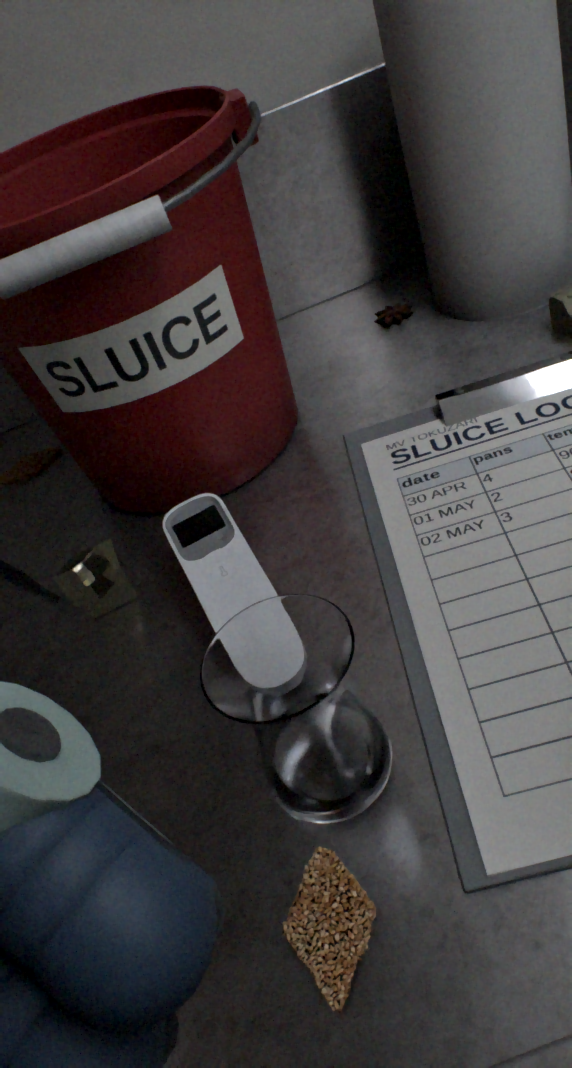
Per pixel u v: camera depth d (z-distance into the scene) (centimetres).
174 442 50.0
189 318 45.6
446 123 51.7
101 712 43.0
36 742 5.5
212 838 35.4
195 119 51.3
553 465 45.6
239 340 48.8
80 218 39.5
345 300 70.3
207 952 5.4
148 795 38.1
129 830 5.5
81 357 45.3
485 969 28.2
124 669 44.9
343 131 63.4
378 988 28.8
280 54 60.5
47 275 39.0
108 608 48.7
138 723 41.6
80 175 56.2
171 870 5.4
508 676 36.2
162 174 40.4
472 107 50.5
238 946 31.5
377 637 40.9
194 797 37.2
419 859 31.8
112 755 40.6
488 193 53.9
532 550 41.4
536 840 30.5
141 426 48.9
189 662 43.7
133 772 39.4
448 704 36.1
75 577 46.3
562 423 48.1
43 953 5.1
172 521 45.8
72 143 55.5
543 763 32.7
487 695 35.8
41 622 50.2
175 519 45.8
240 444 52.2
